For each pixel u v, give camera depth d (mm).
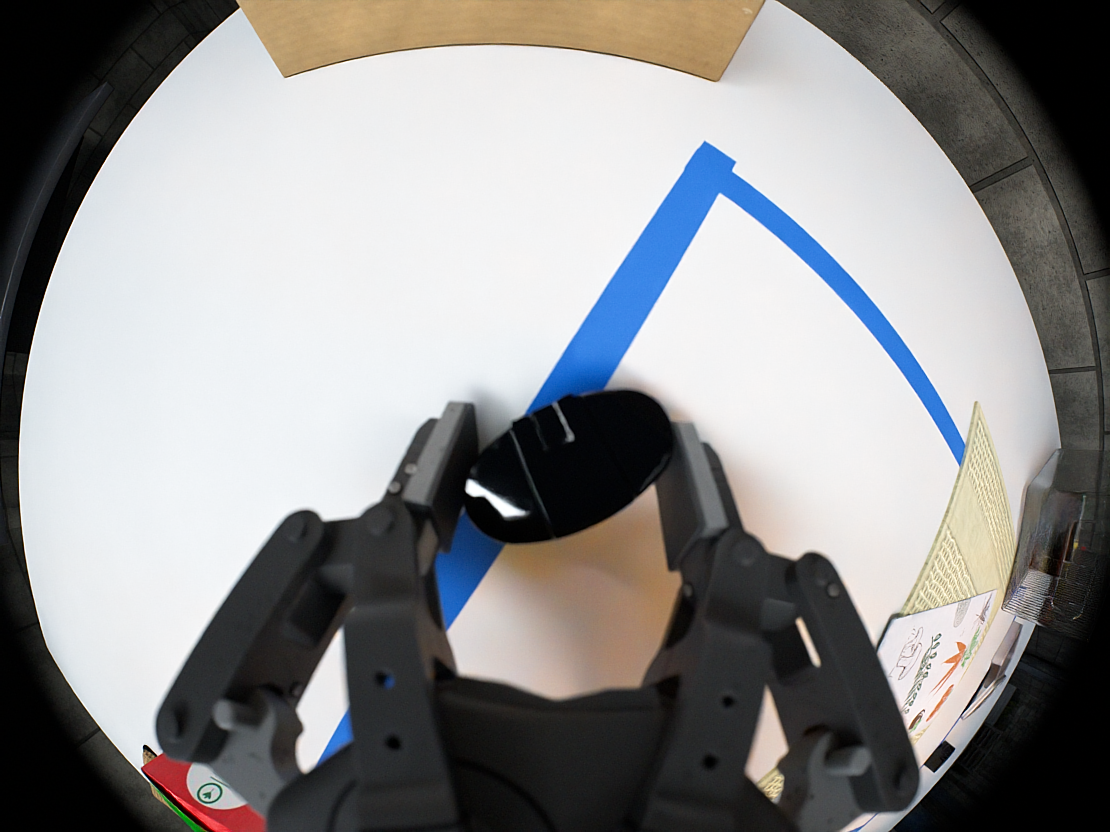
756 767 116
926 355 123
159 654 95
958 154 148
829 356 117
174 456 101
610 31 97
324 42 87
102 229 92
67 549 87
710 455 86
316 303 106
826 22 142
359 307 107
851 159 121
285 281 105
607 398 84
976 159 130
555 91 112
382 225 108
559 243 111
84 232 89
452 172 109
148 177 96
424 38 101
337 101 106
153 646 95
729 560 56
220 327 103
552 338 111
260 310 105
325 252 106
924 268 124
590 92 112
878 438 119
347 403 107
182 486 101
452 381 109
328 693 104
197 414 102
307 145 105
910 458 121
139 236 97
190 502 101
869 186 122
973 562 126
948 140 147
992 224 166
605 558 111
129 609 94
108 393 96
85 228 89
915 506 122
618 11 85
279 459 105
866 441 119
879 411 119
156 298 99
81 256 90
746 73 118
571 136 112
